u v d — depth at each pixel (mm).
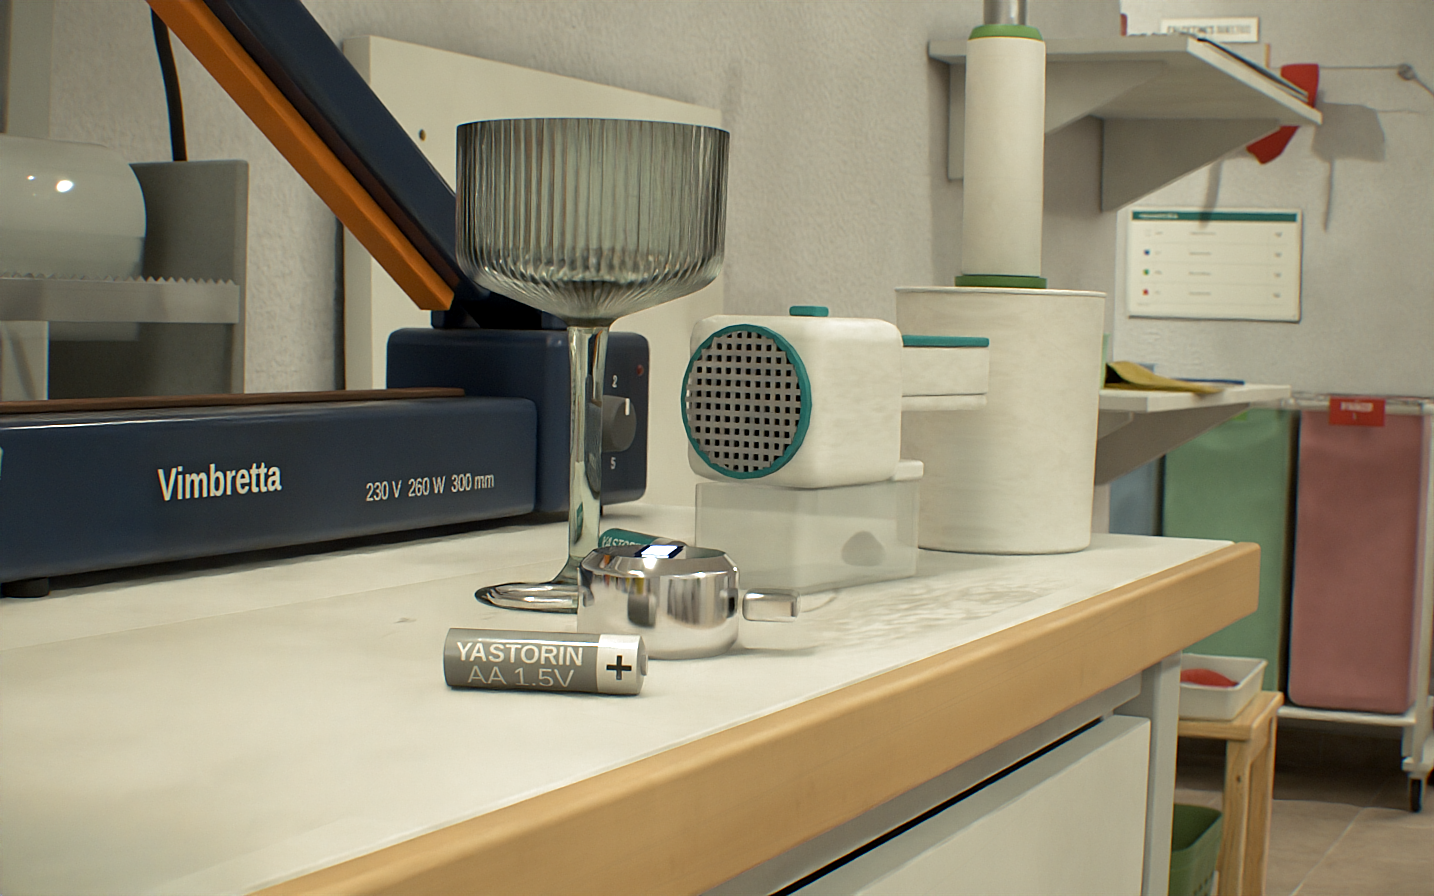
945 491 904
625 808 433
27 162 1054
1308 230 4923
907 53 2667
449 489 899
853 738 541
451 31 1755
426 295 943
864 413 762
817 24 2416
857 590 767
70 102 1356
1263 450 4580
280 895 339
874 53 2570
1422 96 4789
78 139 1366
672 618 593
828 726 526
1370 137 4848
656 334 2025
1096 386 918
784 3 2334
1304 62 4907
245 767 436
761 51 2288
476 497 919
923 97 2722
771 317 758
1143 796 934
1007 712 651
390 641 616
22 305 981
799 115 2383
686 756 464
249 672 554
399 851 371
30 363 1256
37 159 1063
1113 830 892
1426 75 4783
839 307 2509
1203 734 3024
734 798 479
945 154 2802
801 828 514
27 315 984
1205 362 5045
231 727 478
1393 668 4475
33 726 468
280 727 480
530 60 1869
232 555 823
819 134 2435
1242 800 3014
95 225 1090
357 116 856
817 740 520
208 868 353
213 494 755
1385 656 4483
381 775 434
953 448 900
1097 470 3478
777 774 500
